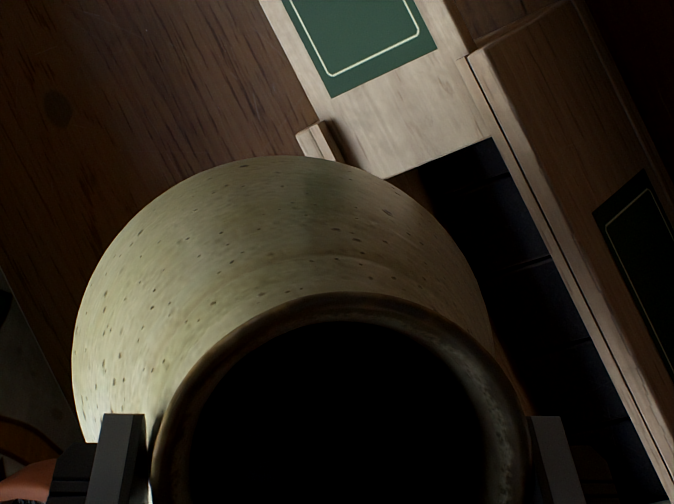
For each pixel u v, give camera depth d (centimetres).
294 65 37.1
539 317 38.9
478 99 33.9
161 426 22.6
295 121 44.0
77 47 48.1
